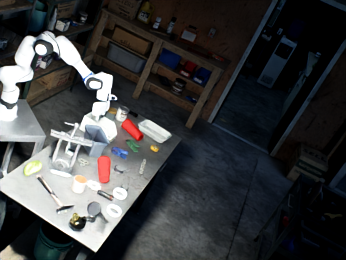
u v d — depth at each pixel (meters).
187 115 6.377
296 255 3.611
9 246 3.001
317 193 3.577
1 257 2.903
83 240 2.387
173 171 4.970
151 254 3.740
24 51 2.846
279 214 3.961
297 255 3.616
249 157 5.936
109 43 6.186
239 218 4.668
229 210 4.706
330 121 5.753
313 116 5.818
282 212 4.098
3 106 3.081
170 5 6.105
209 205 4.654
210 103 6.325
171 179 4.818
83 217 2.466
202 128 6.185
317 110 5.774
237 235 4.385
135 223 4.001
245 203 4.934
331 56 5.544
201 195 4.760
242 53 5.924
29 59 2.895
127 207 2.752
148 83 6.524
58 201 2.542
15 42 5.374
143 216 4.124
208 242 4.136
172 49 5.811
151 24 6.170
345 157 5.919
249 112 7.343
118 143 3.355
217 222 4.450
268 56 8.964
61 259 2.978
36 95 4.997
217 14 5.892
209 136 6.049
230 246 4.201
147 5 6.018
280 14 8.612
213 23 5.951
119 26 6.116
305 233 3.499
